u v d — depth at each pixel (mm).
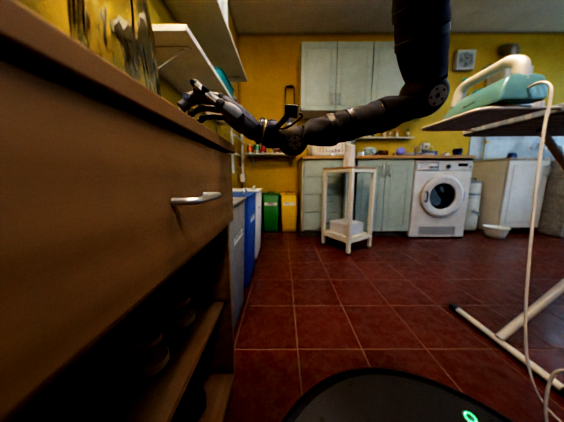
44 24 101
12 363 93
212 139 342
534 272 1337
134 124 170
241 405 563
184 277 539
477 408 339
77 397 308
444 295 1081
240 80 1609
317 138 420
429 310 960
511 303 1011
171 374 344
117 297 152
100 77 132
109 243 145
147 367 336
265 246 1859
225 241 524
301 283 1209
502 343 741
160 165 205
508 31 2318
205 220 325
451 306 959
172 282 541
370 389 370
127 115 162
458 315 925
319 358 708
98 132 136
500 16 2100
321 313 942
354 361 696
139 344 383
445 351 734
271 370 664
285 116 343
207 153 334
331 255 1640
